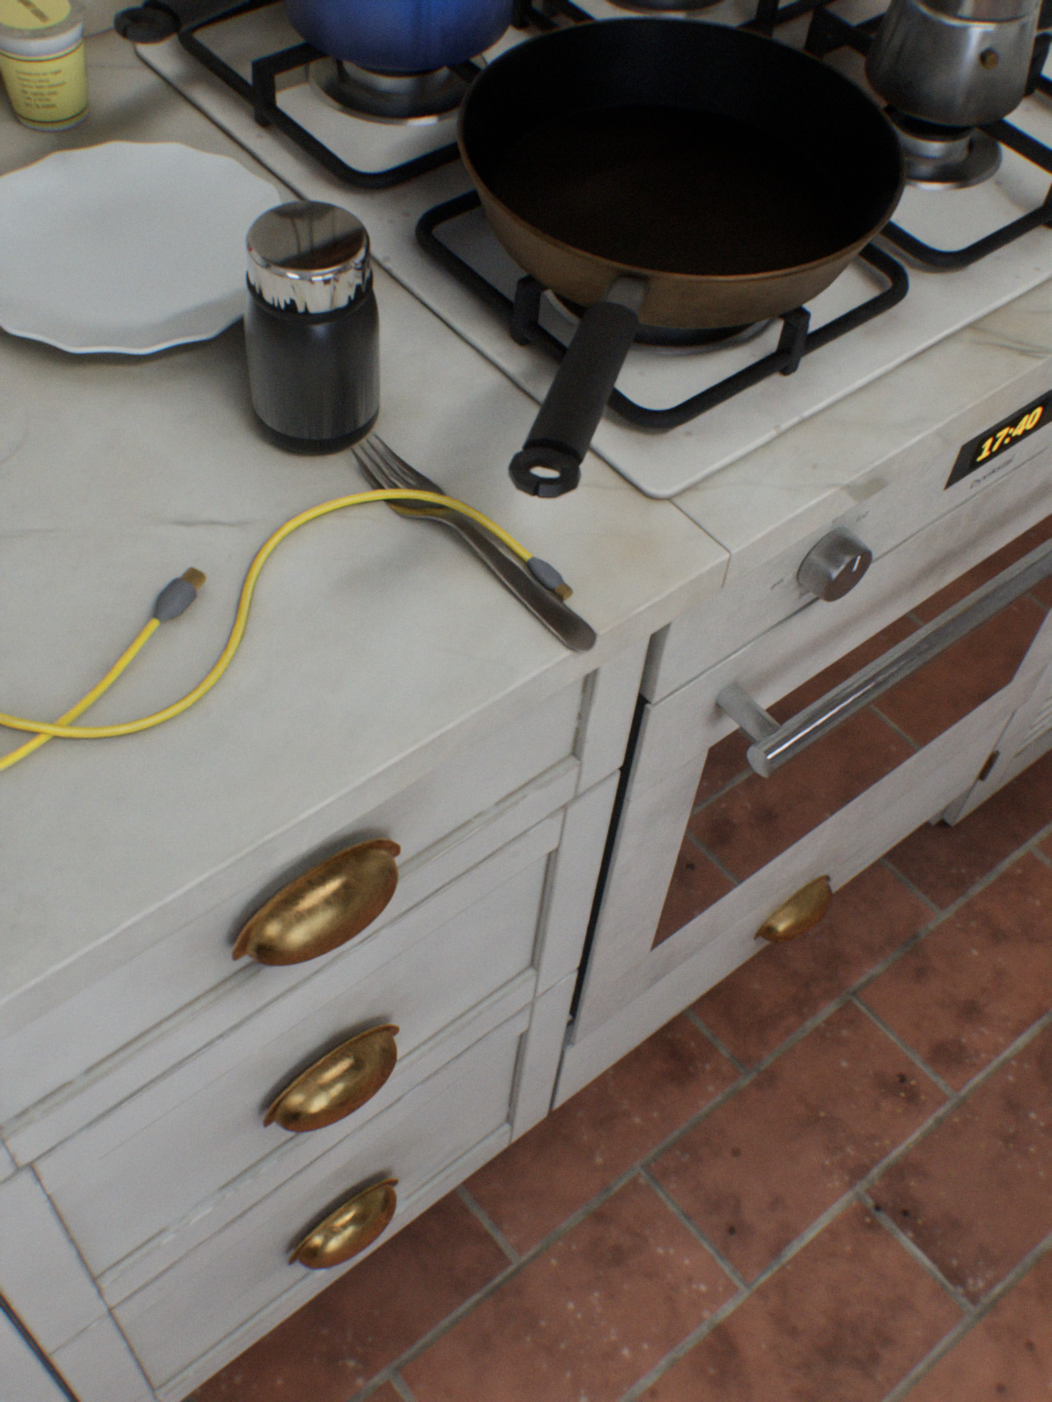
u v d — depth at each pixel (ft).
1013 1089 5.170
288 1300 4.115
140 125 3.151
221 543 2.484
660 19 2.936
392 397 2.717
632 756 3.175
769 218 2.821
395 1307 4.614
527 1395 4.491
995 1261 4.819
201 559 2.461
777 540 2.636
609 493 2.611
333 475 2.592
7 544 2.452
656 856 3.554
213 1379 4.460
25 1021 2.058
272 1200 3.483
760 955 5.409
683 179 2.876
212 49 3.297
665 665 2.836
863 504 2.946
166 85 3.242
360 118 3.179
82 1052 2.468
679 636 2.789
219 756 2.237
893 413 2.781
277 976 2.698
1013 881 5.663
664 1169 4.924
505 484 2.607
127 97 3.207
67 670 2.312
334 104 3.195
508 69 2.838
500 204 2.551
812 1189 4.917
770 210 2.836
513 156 2.883
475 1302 4.638
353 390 2.512
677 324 2.611
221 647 2.357
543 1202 4.834
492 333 2.805
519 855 3.066
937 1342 4.660
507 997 3.616
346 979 2.910
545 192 2.822
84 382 2.687
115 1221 3.028
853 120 2.851
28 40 2.931
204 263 2.868
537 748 2.841
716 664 3.017
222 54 3.288
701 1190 4.891
